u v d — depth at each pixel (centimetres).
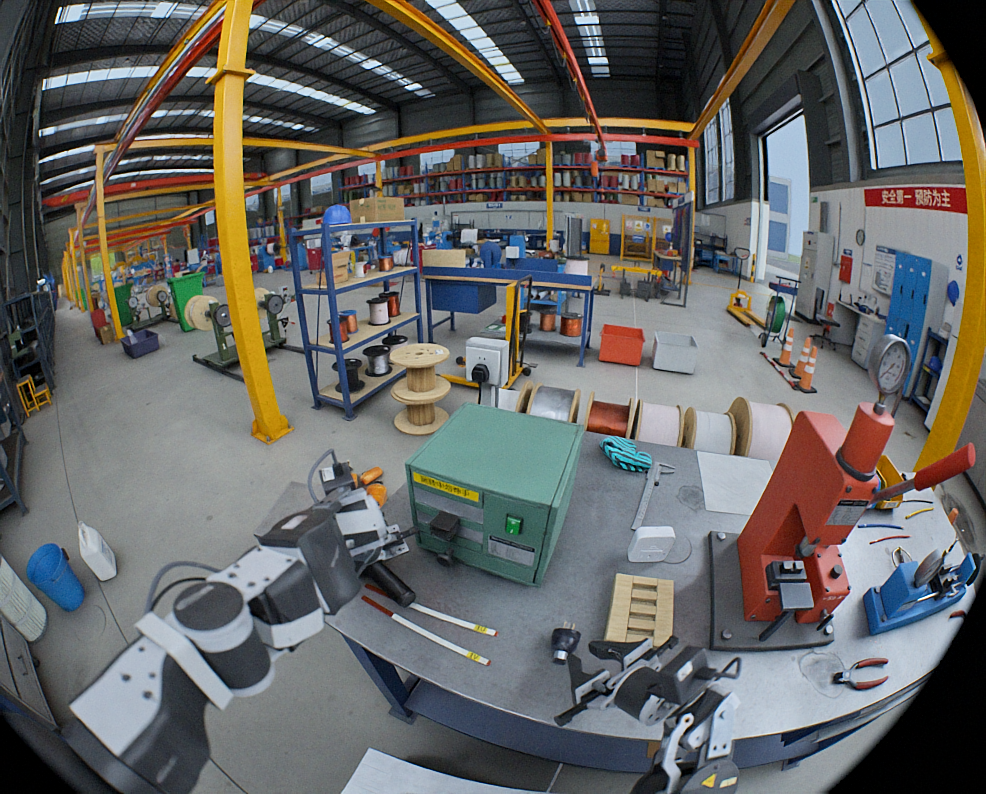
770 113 571.2
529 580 45.4
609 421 180.3
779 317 340.8
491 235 1764.9
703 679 15.0
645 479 67.2
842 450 22.2
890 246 218.1
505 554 45.5
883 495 18.0
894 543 23.0
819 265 429.9
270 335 430.9
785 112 510.2
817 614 21.8
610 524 57.1
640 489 64.6
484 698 29.9
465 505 49.3
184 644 12.8
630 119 697.4
